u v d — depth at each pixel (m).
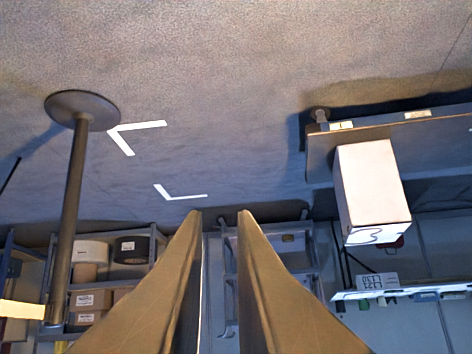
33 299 3.715
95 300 3.212
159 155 2.218
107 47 1.409
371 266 3.419
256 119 1.919
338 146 1.806
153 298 0.057
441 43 1.488
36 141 1.997
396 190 1.665
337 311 3.130
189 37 1.386
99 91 1.644
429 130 1.721
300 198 3.023
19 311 1.203
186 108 1.797
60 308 1.377
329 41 1.444
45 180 2.448
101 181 2.510
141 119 1.862
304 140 2.149
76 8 1.243
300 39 1.426
